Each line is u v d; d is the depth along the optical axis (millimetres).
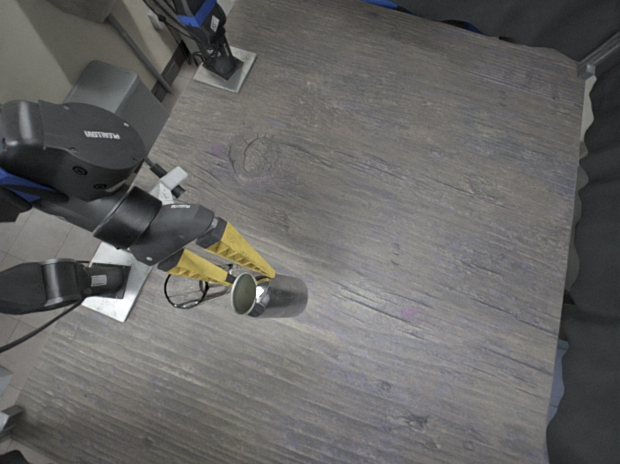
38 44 927
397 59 686
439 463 468
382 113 646
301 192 595
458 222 579
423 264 556
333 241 568
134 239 222
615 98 596
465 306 535
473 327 526
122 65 1268
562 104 655
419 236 571
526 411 489
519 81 671
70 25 1002
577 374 476
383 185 599
